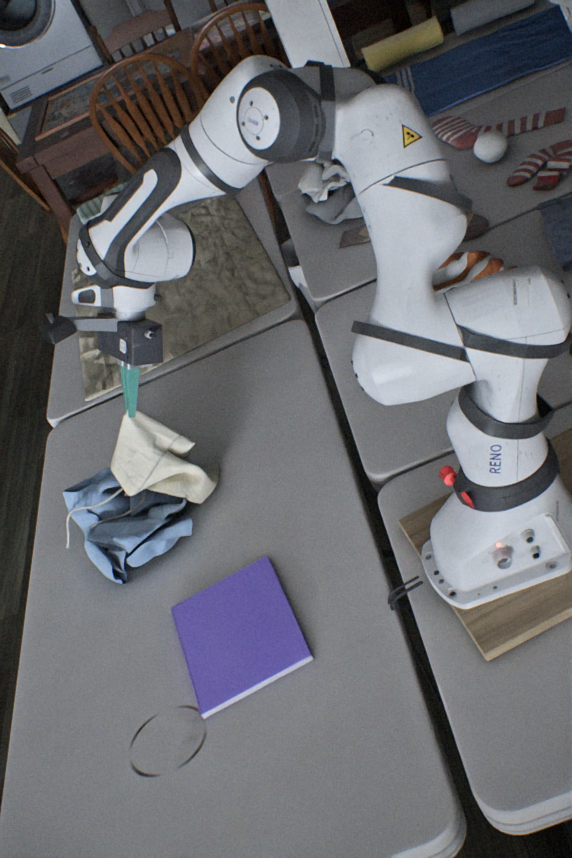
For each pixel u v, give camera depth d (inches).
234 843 46.32
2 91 285.04
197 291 92.23
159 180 51.76
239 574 59.77
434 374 43.90
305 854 44.41
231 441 71.64
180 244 58.07
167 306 92.25
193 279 94.56
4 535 138.20
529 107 93.69
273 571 58.76
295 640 53.86
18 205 253.03
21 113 287.22
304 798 46.62
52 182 171.01
